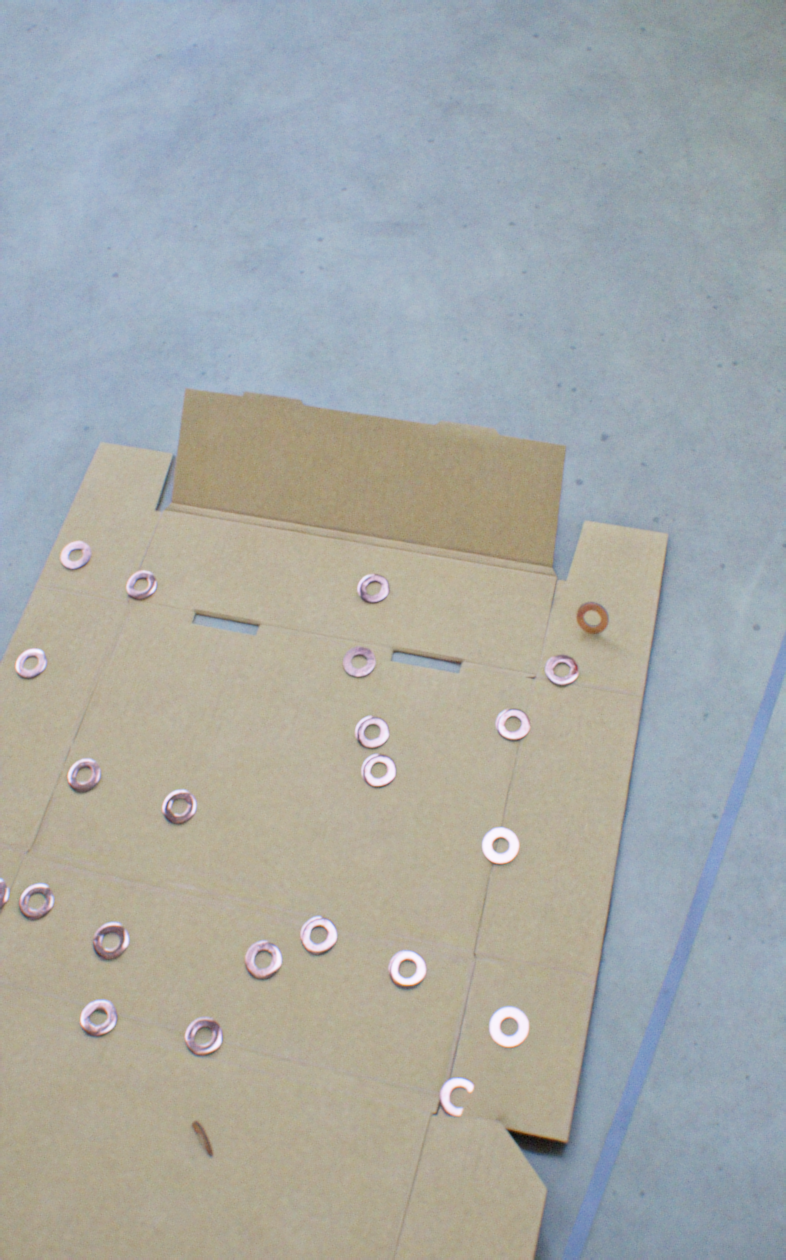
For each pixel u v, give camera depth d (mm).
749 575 983
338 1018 812
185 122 1321
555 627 962
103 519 1037
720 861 860
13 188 1279
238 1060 797
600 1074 788
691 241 1187
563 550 1004
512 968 825
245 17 1422
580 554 996
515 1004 811
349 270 1185
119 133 1318
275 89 1344
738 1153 758
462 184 1244
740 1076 783
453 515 998
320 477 1015
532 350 1120
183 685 951
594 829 873
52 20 1444
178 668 959
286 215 1232
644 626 958
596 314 1140
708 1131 766
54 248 1225
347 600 984
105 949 841
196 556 1012
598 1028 804
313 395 1103
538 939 834
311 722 929
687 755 904
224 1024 812
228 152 1290
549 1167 760
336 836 881
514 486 989
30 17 1451
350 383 1108
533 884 855
